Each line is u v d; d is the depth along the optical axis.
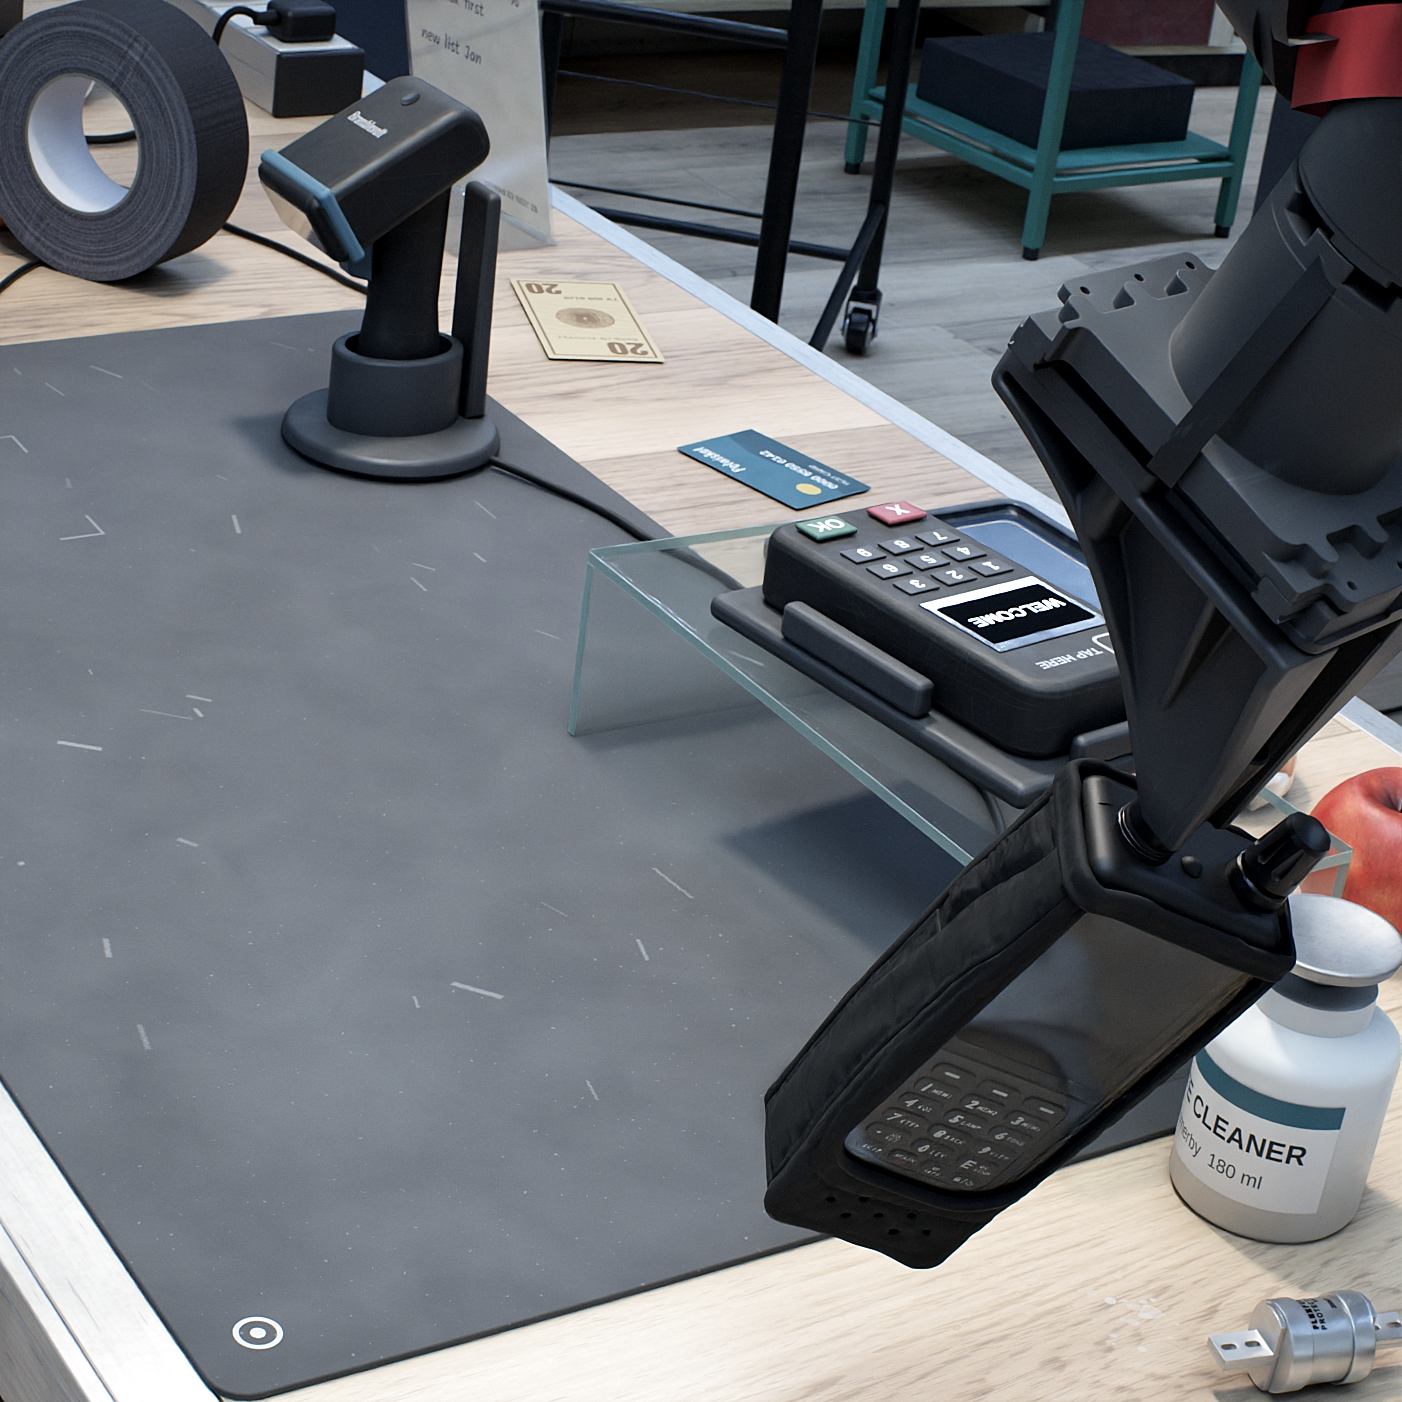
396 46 4.493
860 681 1.061
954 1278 0.919
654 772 1.186
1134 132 4.709
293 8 1.937
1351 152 0.594
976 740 1.037
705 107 5.142
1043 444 0.670
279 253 1.698
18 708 1.167
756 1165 0.956
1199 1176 0.958
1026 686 1.016
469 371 1.449
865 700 1.061
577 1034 1.011
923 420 1.582
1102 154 4.642
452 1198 0.920
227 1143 0.930
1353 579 0.633
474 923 1.067
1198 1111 0.955
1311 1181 0.942
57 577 1.277
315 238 1.356
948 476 1.515
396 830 1.119
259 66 1.951
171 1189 0.904
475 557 1.348
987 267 4.522
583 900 1.091
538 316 1.646
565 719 1.217
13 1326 0.866
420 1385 0.842
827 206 4.700
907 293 4.359
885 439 1.550
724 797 1.175
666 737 1.214
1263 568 0.626
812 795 1.185
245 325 1.578
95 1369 0.829
